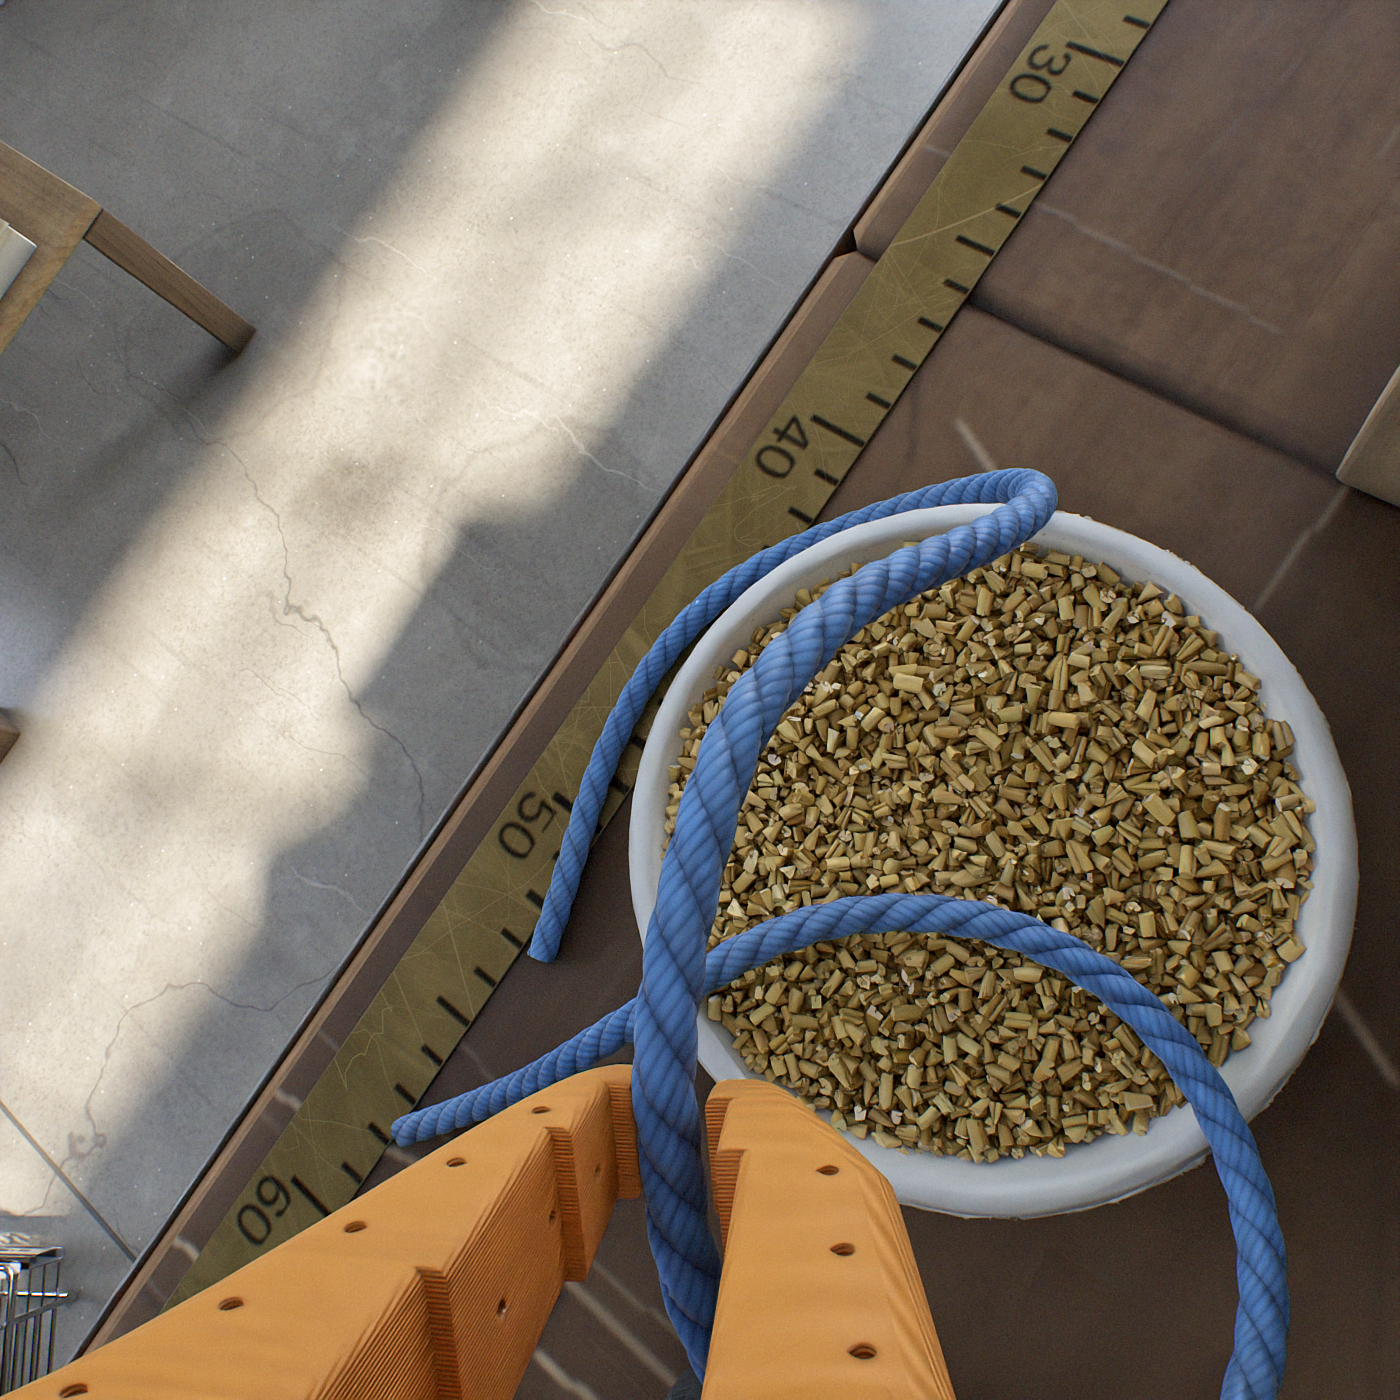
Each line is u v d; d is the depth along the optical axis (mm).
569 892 237
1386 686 206
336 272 1463
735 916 189
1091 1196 165
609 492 1283
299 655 1354
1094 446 231
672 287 1317
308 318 1460
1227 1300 193
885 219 255
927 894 185
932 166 255
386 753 1292
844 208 1275
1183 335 231
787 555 237
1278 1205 194
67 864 1384
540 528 1298
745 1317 69
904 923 177
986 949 181
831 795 192
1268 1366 138
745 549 247
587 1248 97
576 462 1303
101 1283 1252
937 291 247
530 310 1366
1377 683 207
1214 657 178
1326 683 209
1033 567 189
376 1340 70
